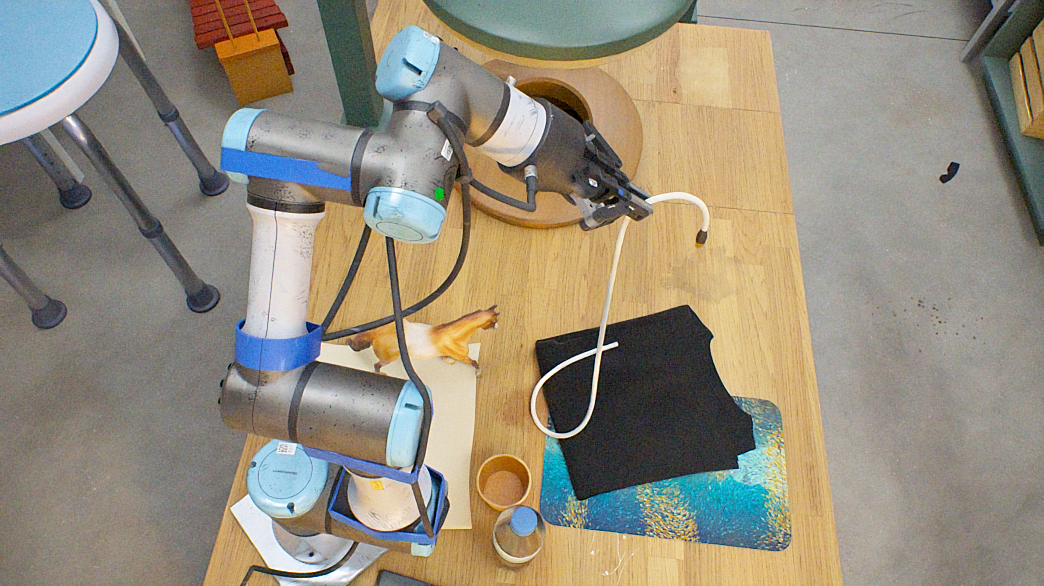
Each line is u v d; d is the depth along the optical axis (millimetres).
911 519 1786
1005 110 2396
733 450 1025
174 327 1994
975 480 1843
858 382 1977
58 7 1529
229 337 1984
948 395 1965
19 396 1875
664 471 1004
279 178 546
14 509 1726
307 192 558
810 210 2283
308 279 599
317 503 779
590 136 706
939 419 1928
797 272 1200
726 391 1081
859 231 2247
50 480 1765
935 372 2000
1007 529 1781
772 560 959
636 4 895
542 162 620
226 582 922
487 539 961
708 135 1354
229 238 2154
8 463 1783
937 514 1795
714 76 1438
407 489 713
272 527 921
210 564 933
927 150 2435
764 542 969
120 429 1838
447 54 557
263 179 549
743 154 1332
